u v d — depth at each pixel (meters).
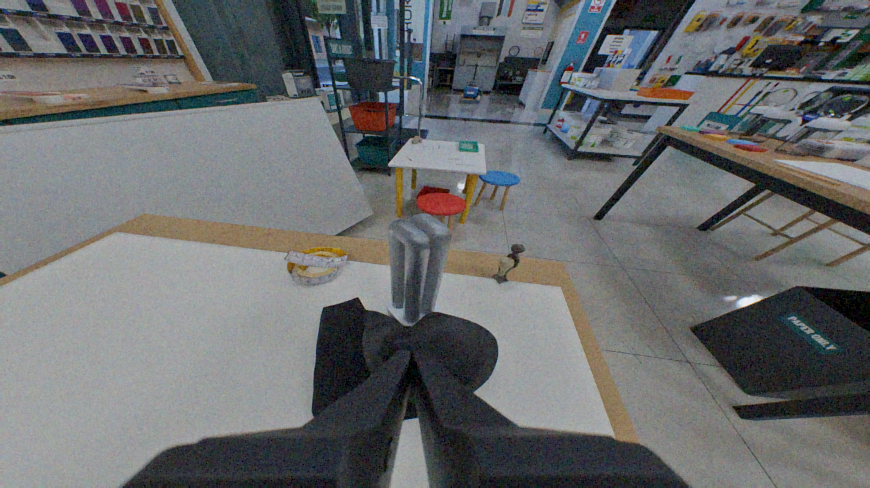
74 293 0.234
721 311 1.143
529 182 2.284
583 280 1.269
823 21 6.512
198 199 0.854
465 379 0.153
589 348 0.211
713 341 0.964
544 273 0.284
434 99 6.625
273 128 0.996
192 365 0.186
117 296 0.233
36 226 0.617
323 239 0.318
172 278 0.254
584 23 4.459
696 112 4.045
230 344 0.200
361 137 2.835
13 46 0.994
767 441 0.744
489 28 7.047
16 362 0.182
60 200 0.637
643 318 1.092
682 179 2.520
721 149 0.974
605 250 1.485
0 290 0.233
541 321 0.231
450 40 7.681
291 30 2.545
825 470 0.695
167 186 0.787
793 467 0.697
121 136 0.695
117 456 0.143
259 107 0.944
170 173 0.787
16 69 1.031
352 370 0.182
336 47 1.655
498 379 0.187
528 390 0.182
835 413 0.621
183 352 0.193
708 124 3.194
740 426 0.772
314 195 1.194
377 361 0.125
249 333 0.208
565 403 0.176
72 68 1.174
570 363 0.199
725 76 3.629
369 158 2.202
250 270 0.268
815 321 0.724
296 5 2.529
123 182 0.714
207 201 0.875
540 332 0.221
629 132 2.776
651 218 1.830
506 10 7.192
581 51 4.762
